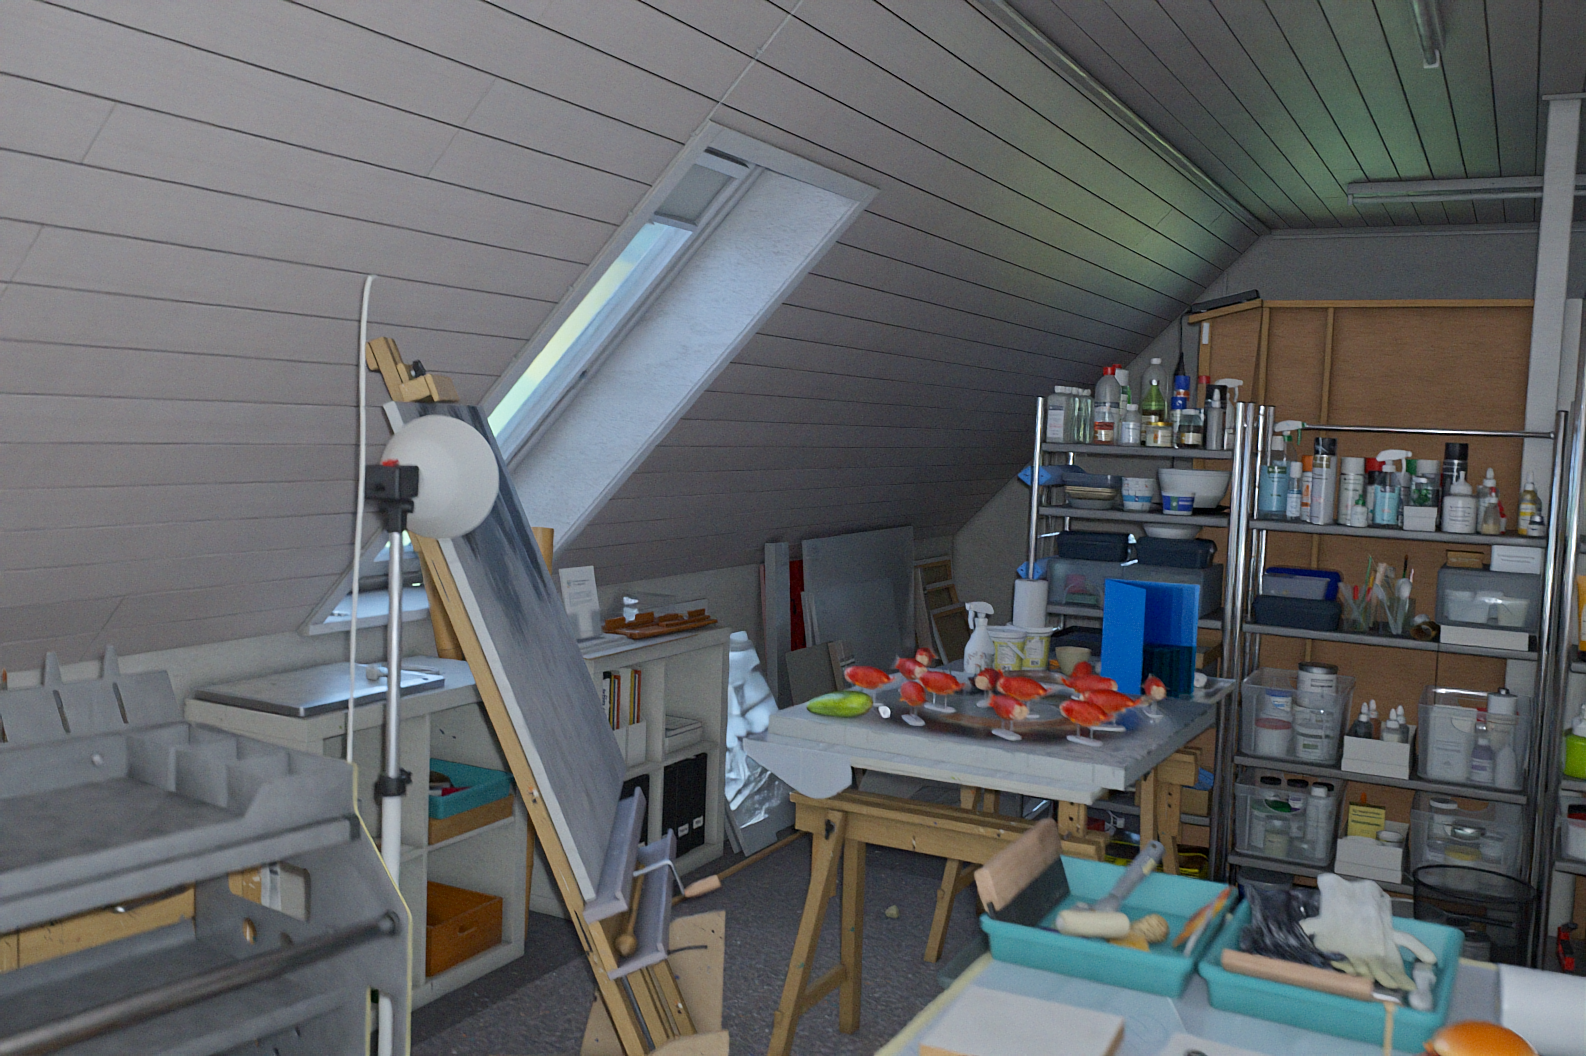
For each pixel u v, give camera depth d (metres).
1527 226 6.313
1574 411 3.817
